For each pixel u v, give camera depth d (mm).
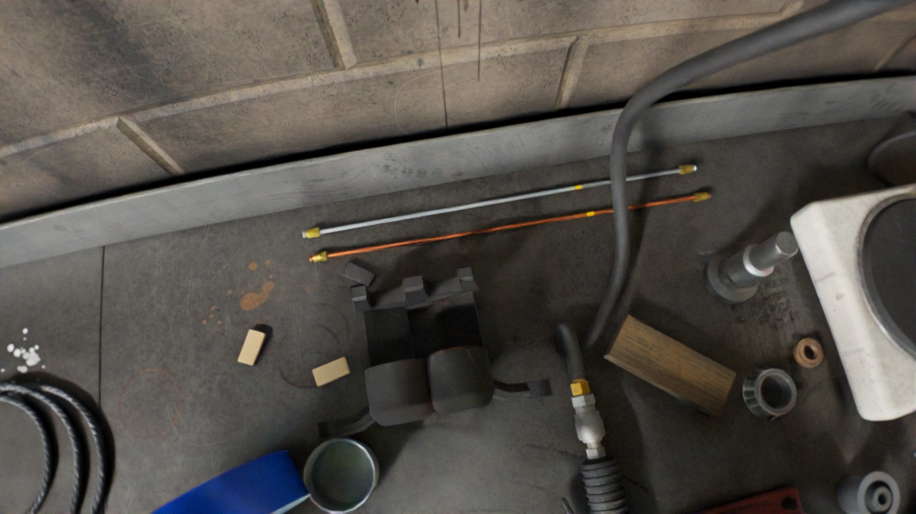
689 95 532
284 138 471
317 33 358
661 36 430
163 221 521
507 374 499
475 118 501
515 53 421
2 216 479
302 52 373
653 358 484
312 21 346
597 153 567
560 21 393
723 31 435
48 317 516
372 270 534
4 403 484
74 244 524
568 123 495
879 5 191
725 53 273
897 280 453
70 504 445
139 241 545
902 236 468
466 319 495
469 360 430
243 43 351
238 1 315
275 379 497
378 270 534
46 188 455
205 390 493
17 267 535
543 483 466
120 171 461
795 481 463
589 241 545
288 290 527
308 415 486
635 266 535
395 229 549
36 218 458
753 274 467
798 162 578
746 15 420
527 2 368
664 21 413
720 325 514
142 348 506
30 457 466
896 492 415
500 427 482
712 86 522
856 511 425
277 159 502
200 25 326
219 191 489
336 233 548
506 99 480
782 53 480
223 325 515
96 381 494
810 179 571
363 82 419
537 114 515
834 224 485
